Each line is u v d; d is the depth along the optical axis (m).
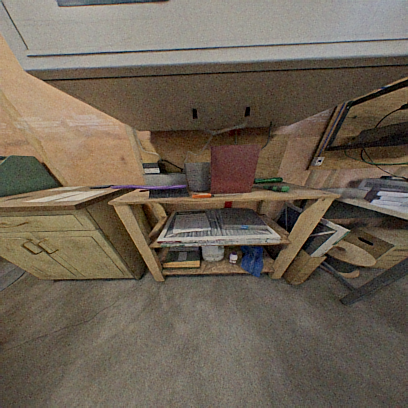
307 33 0.181
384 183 0.639
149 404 0.384
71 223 0.472
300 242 0.570
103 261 0.626
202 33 0.180
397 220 1.002
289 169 0.757
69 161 0.711
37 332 0.562
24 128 0.619
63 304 0.673
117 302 0.673
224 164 0.417
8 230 0.497
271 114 0.425
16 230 0.497
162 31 0.179
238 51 0.190
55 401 0.395
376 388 0.398
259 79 0.240
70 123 0.602
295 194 0.439
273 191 0.491
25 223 0.462
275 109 0.385
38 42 0.184
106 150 0.695
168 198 0.442
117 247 0.611
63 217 0.454
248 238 0.543
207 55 0.192
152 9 0.168
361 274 0.787
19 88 0.537
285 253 0.624
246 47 0.188
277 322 0.568
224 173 0.435
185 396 0.396
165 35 0.181
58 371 0.452
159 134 0.643
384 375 0.421
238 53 0.191
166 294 0.706
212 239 0.543
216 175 0.438
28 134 0.634
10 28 0.176
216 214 0.824
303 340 0.509
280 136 0.633
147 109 0.354
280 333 0.532
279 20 0.174
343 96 0.317
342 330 0.535
